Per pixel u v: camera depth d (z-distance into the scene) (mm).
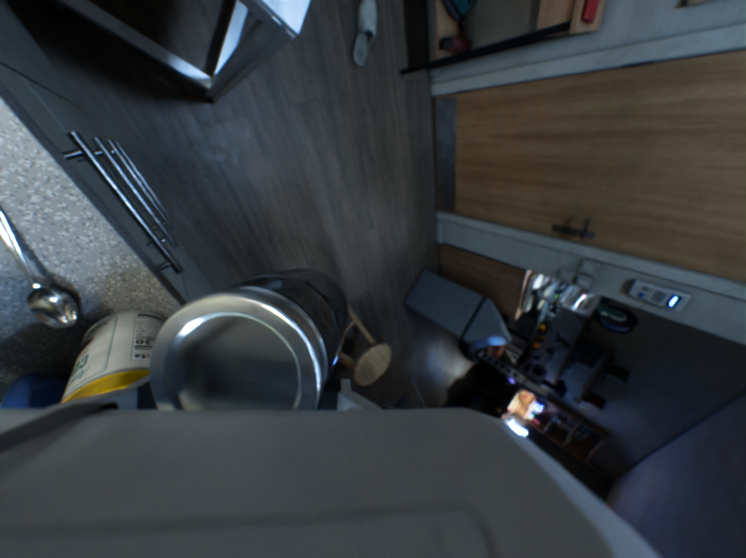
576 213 1283
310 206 1316
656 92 880
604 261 1277
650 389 2920
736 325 1014
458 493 52
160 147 854
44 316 218
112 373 187
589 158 1129
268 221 1203
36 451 53
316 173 1268
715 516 1835
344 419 76
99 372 188
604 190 1145
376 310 2019
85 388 174
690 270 1047
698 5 726
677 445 2850
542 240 1478
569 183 1240
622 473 3873
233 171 1029
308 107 1121
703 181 899
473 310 1828
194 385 99
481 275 2038
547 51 1047
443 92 1479
